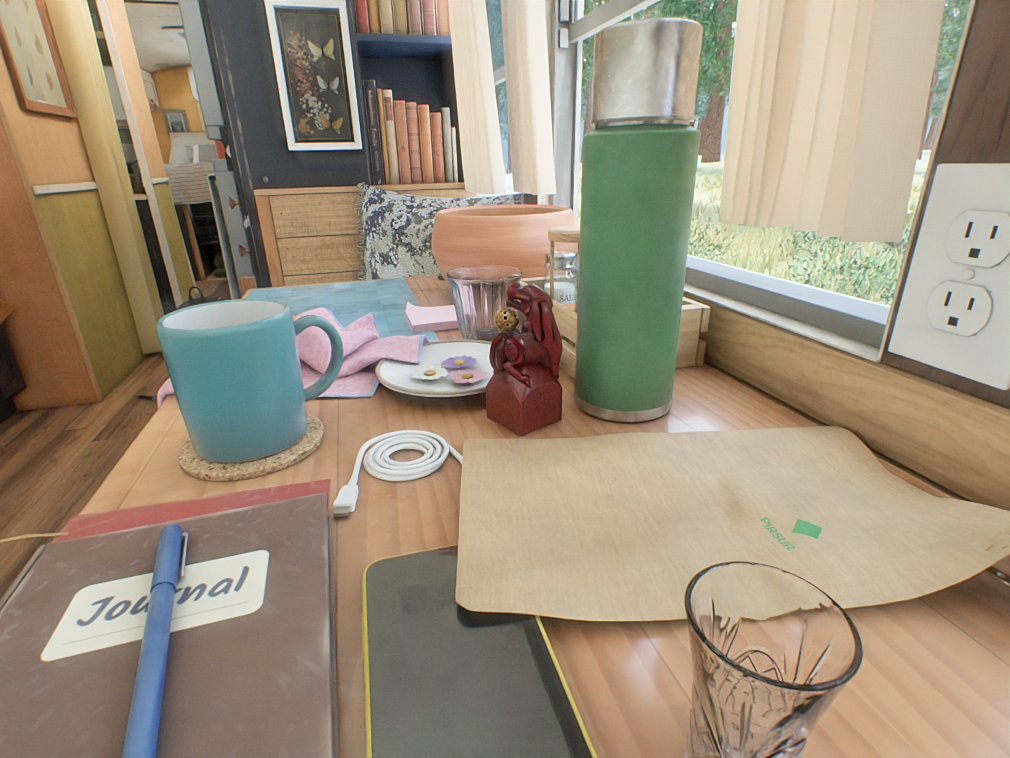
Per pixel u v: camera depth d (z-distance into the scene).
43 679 0.198
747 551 0.275
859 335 0.396
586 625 0.237
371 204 1.258
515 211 0.850
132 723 0.172
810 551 0.263
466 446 0.373
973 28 0.284
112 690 0.193
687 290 0.562
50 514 1.569
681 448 0.375
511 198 1.056
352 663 0.222
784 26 0.350
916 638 0.227
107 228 2.600
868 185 0.319
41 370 2.229
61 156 2.256
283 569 0.249
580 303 0.411
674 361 0.415
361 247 1.340
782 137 0.380
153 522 0.313
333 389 0.485
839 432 0.379
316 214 1.297
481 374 0.488
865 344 0.390
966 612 0.239
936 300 0.315
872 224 0.325
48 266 2.104
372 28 1.243
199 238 4.877
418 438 0.391
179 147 5.335
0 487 1.711
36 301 2.135
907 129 0.303
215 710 0.185
